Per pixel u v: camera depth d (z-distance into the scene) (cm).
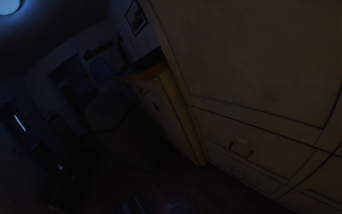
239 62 22.5
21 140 136.1
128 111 87.4
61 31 139.0
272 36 12.8
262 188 38.2
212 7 18.3
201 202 60.7
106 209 72.6
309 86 10.6
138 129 94.4
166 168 99.2
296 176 17.8
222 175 71.9
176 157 106.1
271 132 23.4
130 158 93.7
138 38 166.0
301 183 16.0
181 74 43.8
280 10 8.6
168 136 100.3
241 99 28.1
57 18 97.8
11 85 89.7
